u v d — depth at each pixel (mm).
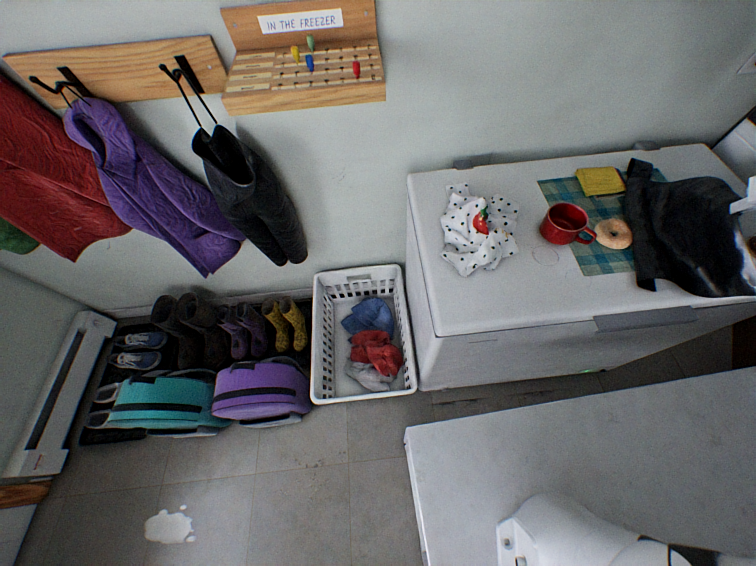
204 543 1130
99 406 1389
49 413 1273
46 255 1139
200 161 860
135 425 1043
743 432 480
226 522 1159
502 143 912
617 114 866
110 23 581
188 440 1308
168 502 1198
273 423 1193
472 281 676
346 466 1236
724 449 469
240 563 1097
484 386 1371
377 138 854
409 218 921
